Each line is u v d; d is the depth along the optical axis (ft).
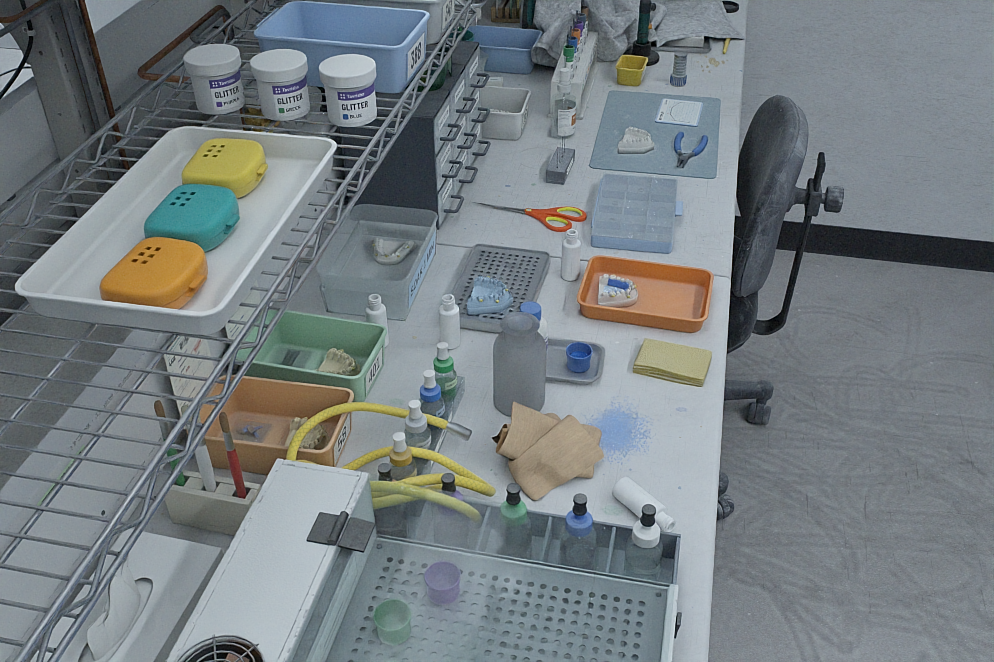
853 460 7.804
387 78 3.666
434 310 4.832
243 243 2.899
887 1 8.514
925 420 8.154
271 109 3.523
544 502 3.840
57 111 5.149
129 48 5.862
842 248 10.015
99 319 2.591
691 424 4.175
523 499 3.854
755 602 6.757
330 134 3.468
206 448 3.539
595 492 3.878
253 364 4.249
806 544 7.148
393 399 4.323
